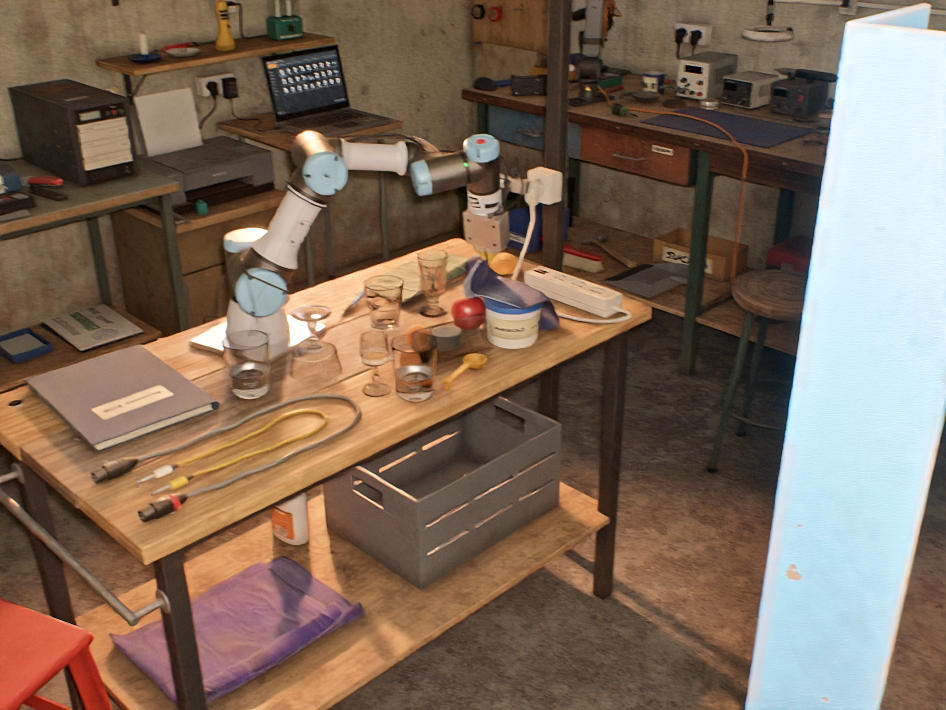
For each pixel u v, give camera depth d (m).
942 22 3.204
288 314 2.201
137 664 1.969
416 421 1.808
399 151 1.975
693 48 3.780
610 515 2.432
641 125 3.346
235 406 1.848
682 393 3.468
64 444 1.738
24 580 2.628
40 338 3.416
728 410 2.950
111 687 1.957
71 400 1.836
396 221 4.647
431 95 4.559
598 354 3.733
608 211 4.389
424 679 2.307
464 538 2.250
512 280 2.133
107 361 1.971
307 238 3.761
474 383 1.917
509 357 2.011
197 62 3.452
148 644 2.039
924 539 2.744
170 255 3.214
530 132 3.711
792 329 3.390
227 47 3.579
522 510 2.372
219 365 1.992
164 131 3.600
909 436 0.234
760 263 3.942
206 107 3.809
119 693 1.943
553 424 2.383
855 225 0.227
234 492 1.606
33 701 1.981
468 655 2.373
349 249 4.505
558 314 2.177
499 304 2.016
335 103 3.902
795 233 3.796
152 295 3.638
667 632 2.435
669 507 2.884
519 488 2.336
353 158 1.949
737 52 3.729
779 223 3.738
